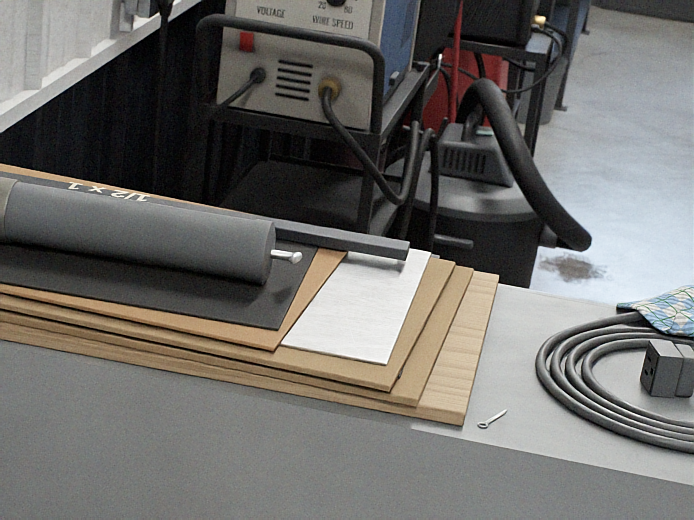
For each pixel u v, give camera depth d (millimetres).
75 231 1448
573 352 1487
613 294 5184
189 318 1385
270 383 1354
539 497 1323
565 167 6407
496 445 1315
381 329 1424
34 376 1377
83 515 1413
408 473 1338
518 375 1448
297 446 1350
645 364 1457
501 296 1619
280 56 3103
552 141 6726
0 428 1400
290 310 1428
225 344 1362
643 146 6826
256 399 1343
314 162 3783
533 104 4514
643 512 1309
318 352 1367
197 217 1450
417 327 1445
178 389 1354
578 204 5993
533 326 1557
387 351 1382
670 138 6995
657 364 1431
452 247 4054
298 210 3501
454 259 4066
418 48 4207
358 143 3099
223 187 4062
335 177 3742
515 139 3877
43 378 1376
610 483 1306
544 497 1322
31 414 1390
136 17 3089
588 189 6178
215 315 1390
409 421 1336
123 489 1396
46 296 1391
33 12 2544
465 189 4050
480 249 4055
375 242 1570
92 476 1398
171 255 1446
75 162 2868
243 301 1426
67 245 1459
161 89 3046
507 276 4118
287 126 3116
